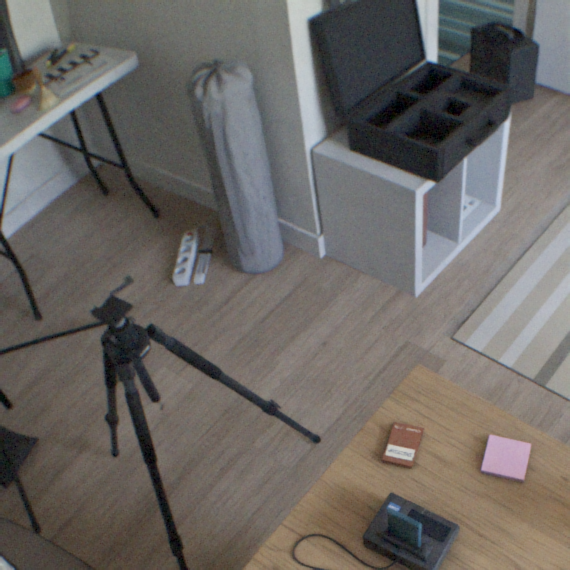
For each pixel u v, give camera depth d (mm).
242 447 2136
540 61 2918
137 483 2089
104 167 2829
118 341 1372
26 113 1893
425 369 1331
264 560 1163
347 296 2404
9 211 2593
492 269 2451
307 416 2181
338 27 1770
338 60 1840
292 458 2114
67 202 2729
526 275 2428
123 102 2404
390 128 1951
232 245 2344
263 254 2385
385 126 2093
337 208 2253
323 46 1777
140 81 2242
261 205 2199
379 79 2018
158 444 2150
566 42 2755
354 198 2164
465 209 2522
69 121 2578
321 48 1787
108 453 2141
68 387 2265
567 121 2886
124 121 2508
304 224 2411
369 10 1827
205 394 2230
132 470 2110
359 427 2158
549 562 1151
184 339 2339
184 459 2123
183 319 2381
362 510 1200
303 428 2029
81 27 2128
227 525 2019
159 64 2109
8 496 2081
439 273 2446
